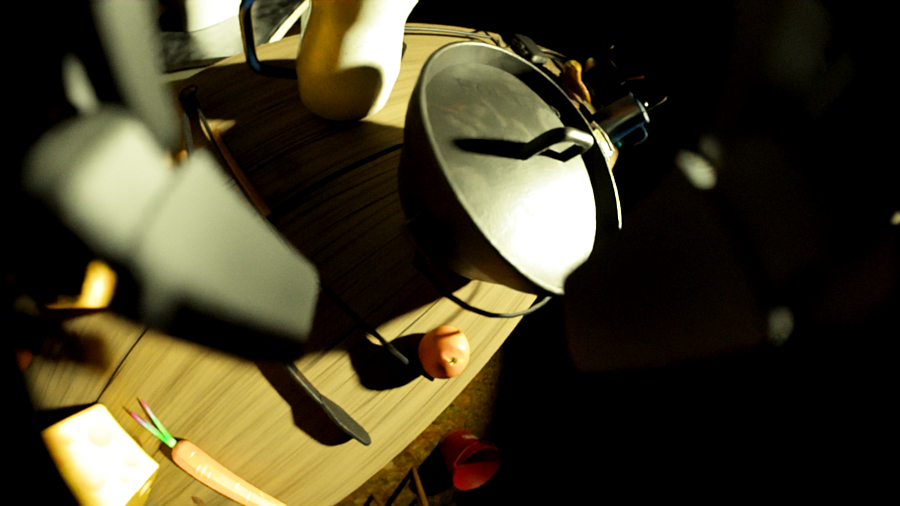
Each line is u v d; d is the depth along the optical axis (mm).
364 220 193
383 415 168
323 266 168
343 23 90
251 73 133
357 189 193
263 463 94
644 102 437
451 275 231
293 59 161
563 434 1230
